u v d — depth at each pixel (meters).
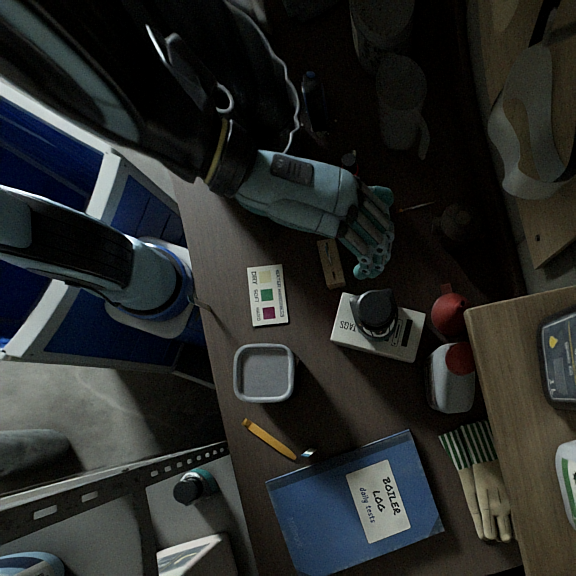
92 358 0.986
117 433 1.504
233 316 0.688
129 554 0.561
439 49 0.747
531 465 0.414
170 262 0.883
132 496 0.565
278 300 0.694
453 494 0.705
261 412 0.684
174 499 0.945
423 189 0.730
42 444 1.409
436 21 0.748
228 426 0.678
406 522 0.679
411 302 0.717
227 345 0.685
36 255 0.665
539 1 0.465
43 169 1.259
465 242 0.661
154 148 0.298
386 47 0.678
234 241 0.695
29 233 0.664
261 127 0.693
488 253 0.734
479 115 0.685
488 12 0.576
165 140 0.289
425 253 0.724
